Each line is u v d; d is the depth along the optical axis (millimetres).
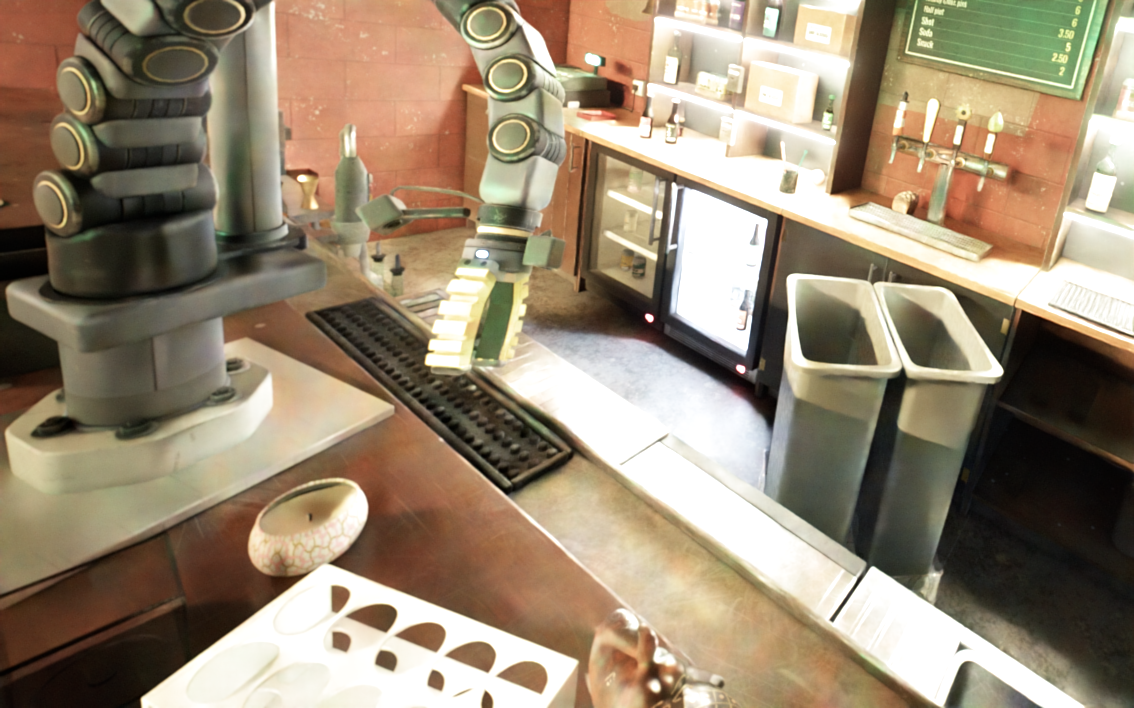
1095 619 1795
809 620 580
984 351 1563
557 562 571
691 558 630
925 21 2556
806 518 1469
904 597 894
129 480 544
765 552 921
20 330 644
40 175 498
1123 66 2206
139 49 472
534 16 3536
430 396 772
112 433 545
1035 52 2347
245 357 730
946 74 2560
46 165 1124
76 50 481
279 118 1861
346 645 469
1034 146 2412
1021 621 1738
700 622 566
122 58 470
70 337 501
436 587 526
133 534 505
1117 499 2191
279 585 501
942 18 2518
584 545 619
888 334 1541
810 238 2260
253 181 638
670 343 2766
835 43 2502
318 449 632
